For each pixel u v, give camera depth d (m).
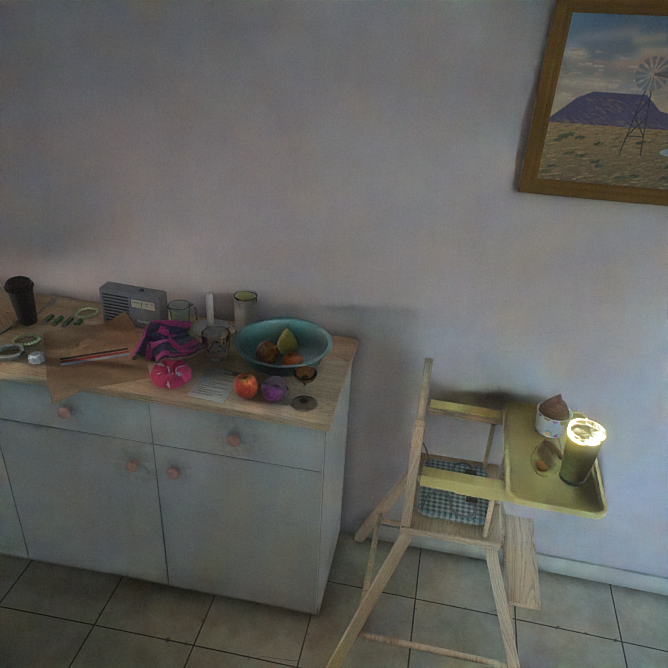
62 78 1.879
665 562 2.304
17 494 2.128
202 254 2.067
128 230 2.077
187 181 1.956
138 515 2.067
